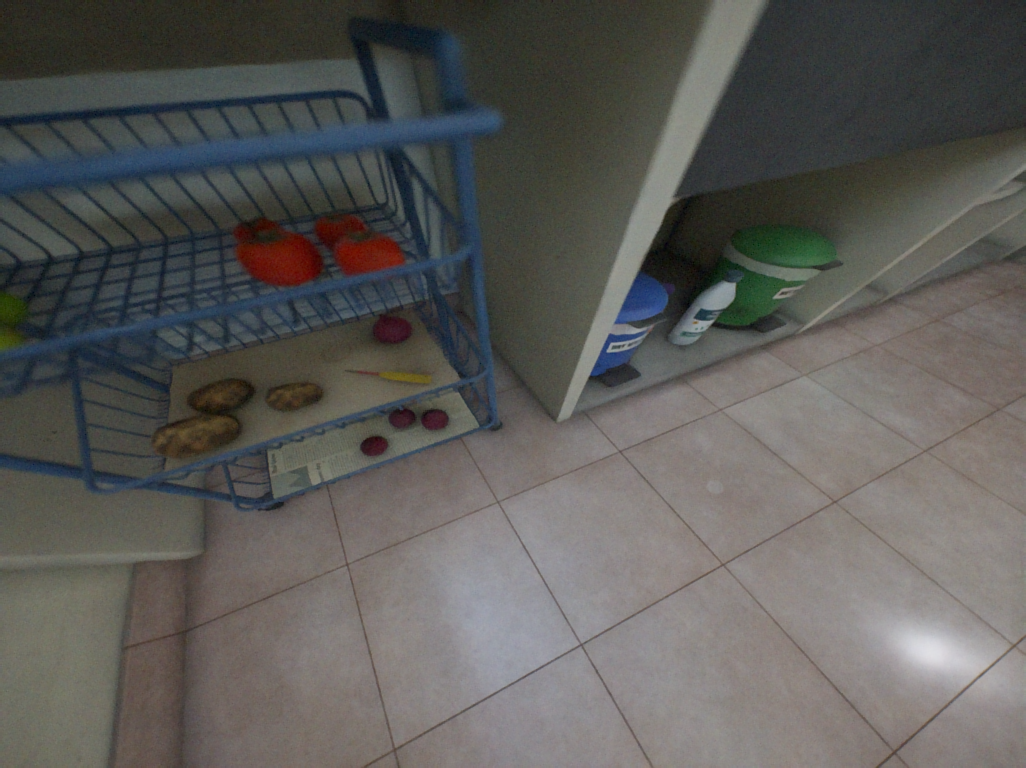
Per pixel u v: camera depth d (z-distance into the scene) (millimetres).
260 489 713
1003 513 669
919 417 820
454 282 325
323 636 550
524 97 349
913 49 263
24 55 401
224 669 524
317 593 589
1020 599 575
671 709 491
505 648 538
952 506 679
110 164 136
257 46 464
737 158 290
